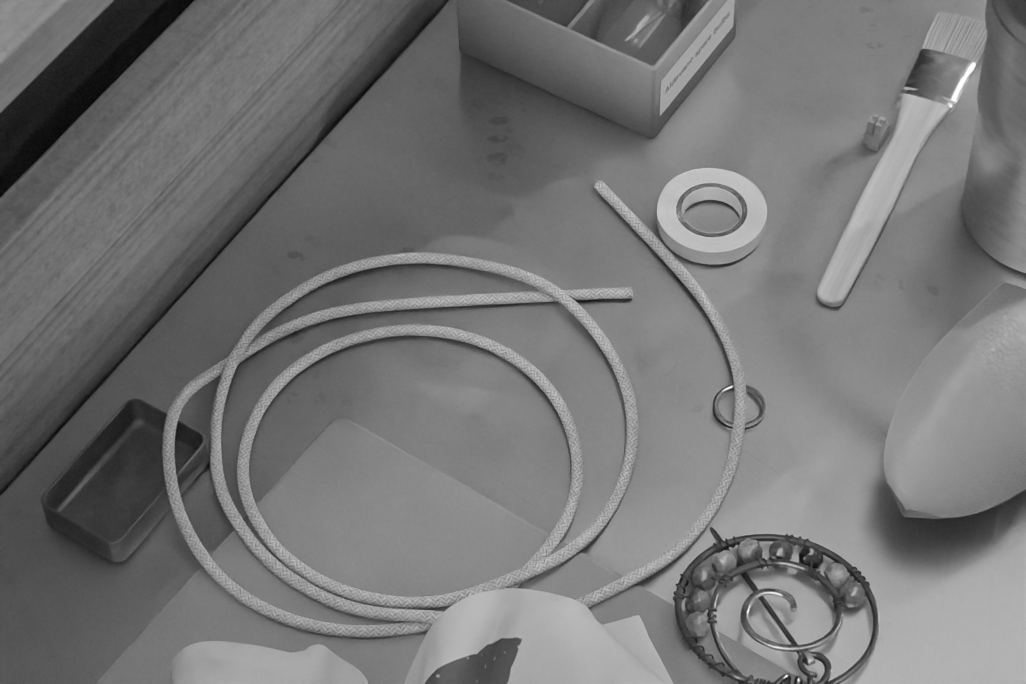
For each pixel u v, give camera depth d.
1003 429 1.069
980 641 1.031
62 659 1.034
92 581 1.056
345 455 1.084
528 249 1.154
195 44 1.080
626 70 1.166
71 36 0.759
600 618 1.035
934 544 1.059
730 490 1.076
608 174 1.179
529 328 1.128
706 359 1.116
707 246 1.141
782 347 1.119
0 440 1.077
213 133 1.120
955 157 1.181
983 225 1.136
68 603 1.050
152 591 1.052
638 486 1.078
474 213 1.167
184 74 1.079
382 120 1.201
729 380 1.109
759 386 1.107
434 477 1.077
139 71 1.071
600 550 1.060
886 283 1.139
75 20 0.757
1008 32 1.044
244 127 1.142
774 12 1.237
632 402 1.097
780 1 1.242
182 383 1.114
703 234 1.145
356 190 1.177
